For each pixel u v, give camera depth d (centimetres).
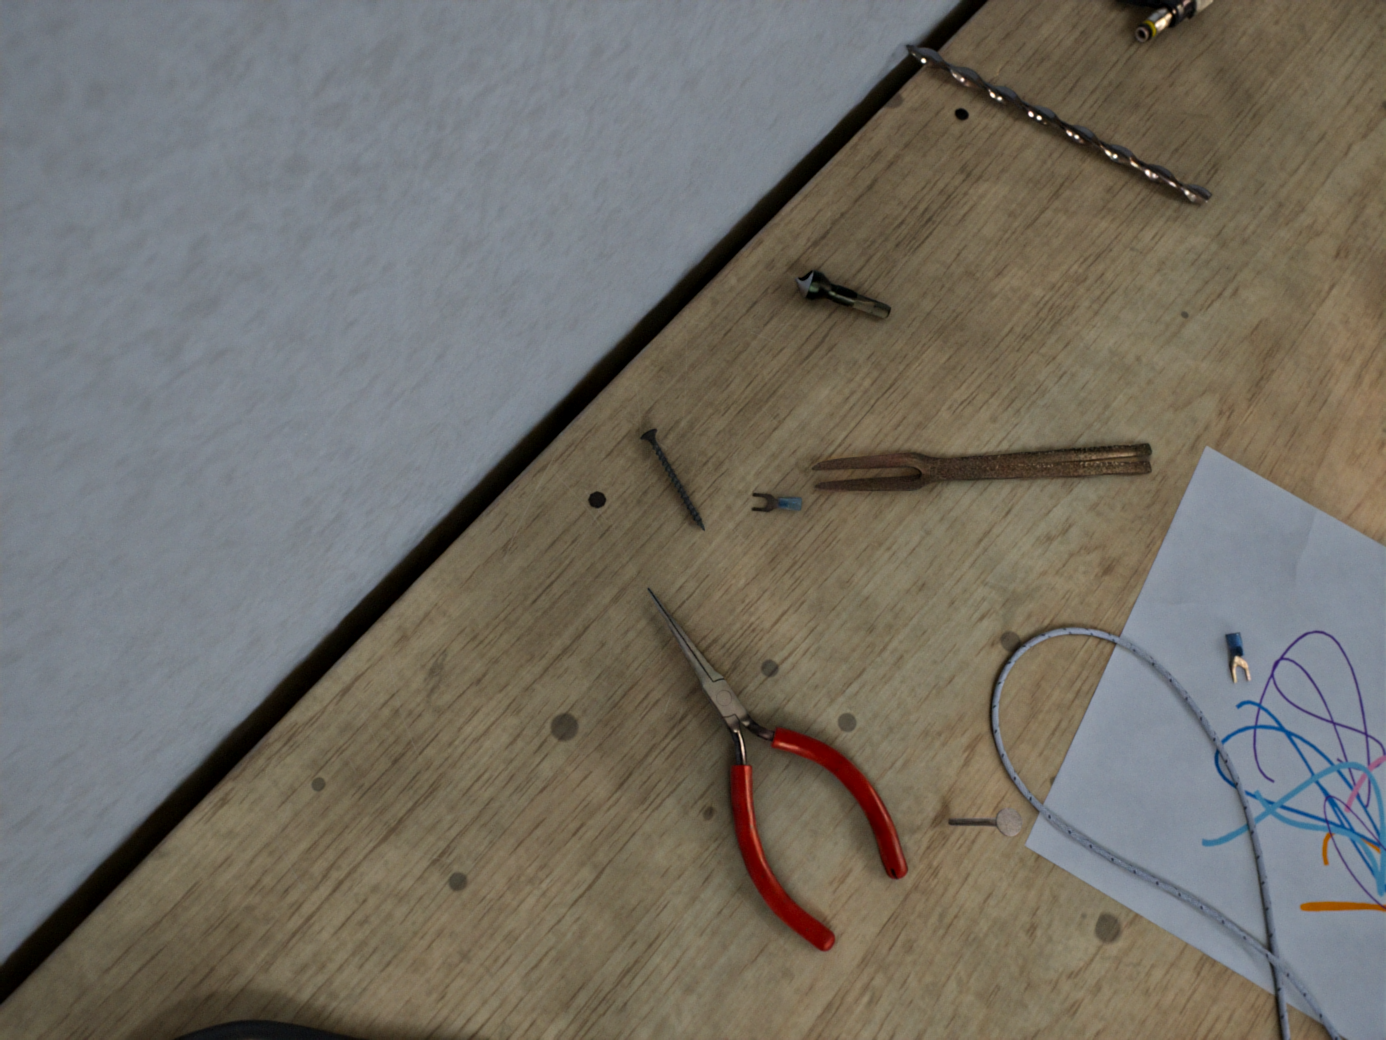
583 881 37.4
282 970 35.6
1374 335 47.8
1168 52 52.0
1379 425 46.4
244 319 23.0
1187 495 44.4
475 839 37.6
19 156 15.7
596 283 39.1
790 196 53.0
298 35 18.6
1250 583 43.4
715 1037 36.2
